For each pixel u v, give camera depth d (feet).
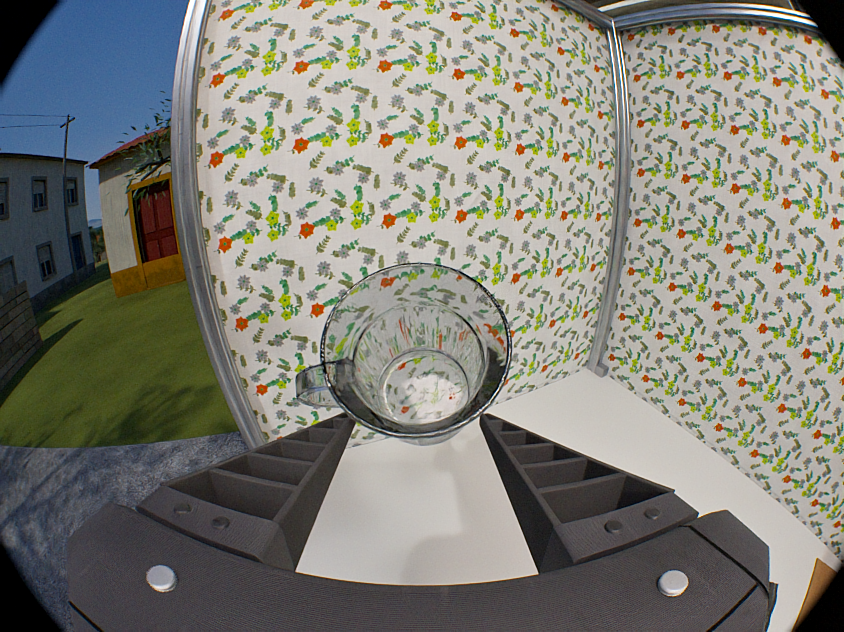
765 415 1.014
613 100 1.650
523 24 1.215
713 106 0.995
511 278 1.841
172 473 3.619
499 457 0.344
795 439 0.735
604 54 1.469
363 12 0.945
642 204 1.820
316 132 1.139
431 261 1.594
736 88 0.763
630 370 2.189
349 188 1.297
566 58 1.397
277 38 0.866
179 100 0.752
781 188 0.757
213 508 0.165
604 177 1.863
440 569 1.088
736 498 0.968
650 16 0.967
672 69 1.134
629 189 1.880
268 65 0.915
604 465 0.260
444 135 1.361
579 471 0.283
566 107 1.540
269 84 0.960
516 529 1.265
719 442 1.358
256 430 1.438
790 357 0.858
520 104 1.431
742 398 1.211
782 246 0.854
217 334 1.190
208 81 0.827
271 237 1.238
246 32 0.787
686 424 1.661
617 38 1.345
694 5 0.598
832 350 0.530
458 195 1.513
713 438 1.414
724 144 1.045
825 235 0.519
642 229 1.878
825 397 0.550
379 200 1.372
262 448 0.296
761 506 0.795
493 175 1.542
